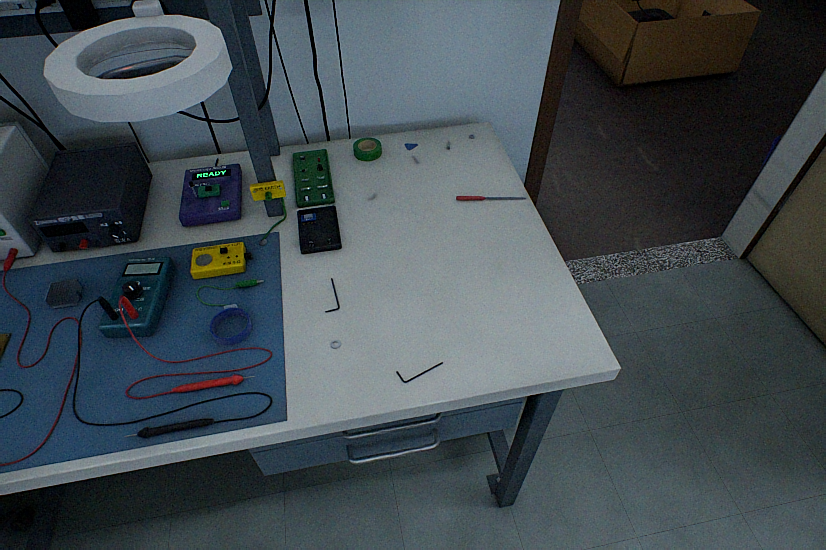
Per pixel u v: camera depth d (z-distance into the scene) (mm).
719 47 2734
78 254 944
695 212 2155
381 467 1468
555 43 1166
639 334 1757
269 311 852
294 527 1365
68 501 1414
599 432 1530
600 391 1618
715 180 2291
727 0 2835
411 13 1062
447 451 1496
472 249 944
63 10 868
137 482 1446
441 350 802
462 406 769
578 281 1914
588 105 2702
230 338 796
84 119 1093
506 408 957
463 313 849
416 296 873
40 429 721
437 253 938
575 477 1444
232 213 980
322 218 997
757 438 1514
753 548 1323
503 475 1288
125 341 816
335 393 755
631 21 2603
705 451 1490
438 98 1219
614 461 1473
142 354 800
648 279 1917
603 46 2896
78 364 758
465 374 774
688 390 1618
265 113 1056
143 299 830
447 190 1054
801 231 1722
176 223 996
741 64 2974
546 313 847
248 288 885
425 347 806
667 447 1498
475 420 970
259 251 942
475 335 820
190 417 730
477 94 1232
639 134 2527
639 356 1700
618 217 2139
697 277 1922
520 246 948
